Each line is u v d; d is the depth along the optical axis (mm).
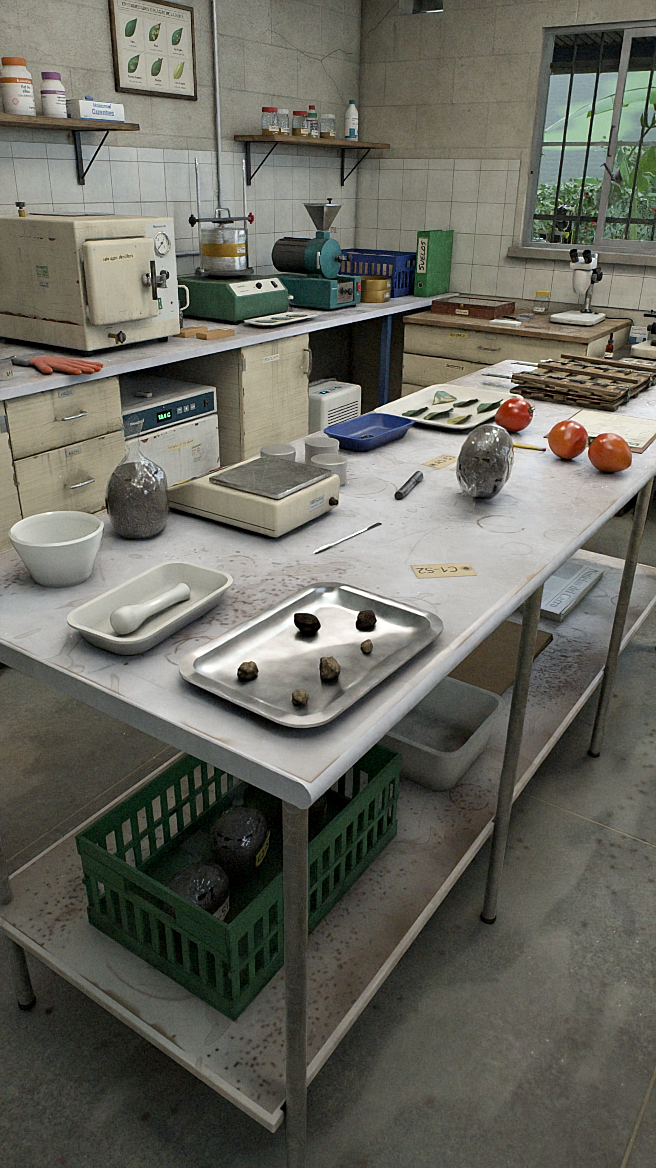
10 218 2702
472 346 3905
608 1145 1387
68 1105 1433
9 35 2782
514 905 1849
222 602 1190
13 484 2476
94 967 1360
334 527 1451
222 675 1008
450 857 1594
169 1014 1286
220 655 1035
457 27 4030
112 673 1016
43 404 2490
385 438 1885
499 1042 1552
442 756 1683
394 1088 1470
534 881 1913
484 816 1699
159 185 3472
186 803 1578
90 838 1374
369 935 1427
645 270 3945
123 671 1020
